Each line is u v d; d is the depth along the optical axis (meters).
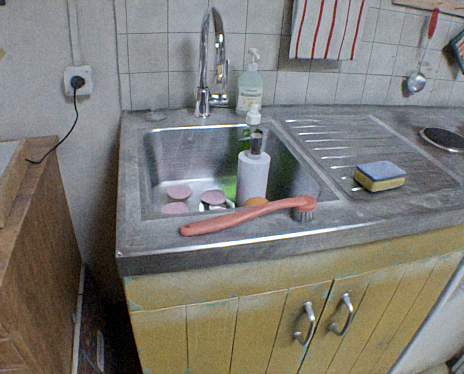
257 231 0.538
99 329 1.115
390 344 0.935
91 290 1.144
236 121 0.923
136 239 0.507
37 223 0.736
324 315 0.732
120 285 1.330
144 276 0.537
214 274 0.571
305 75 1.029
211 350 0.701
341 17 0.881
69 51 0.840
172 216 0.559
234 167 0.956
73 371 0.818
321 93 1.075
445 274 0.791
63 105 0.912
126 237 0.509
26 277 0.625
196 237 0.519
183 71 0.939
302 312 0.701
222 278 0.581
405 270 0.725
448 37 1.063
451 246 0.725
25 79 0.846
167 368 0.705
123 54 0.874
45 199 0.818
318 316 0.727
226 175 0.962
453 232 0.696
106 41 0.852
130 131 0.837
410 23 1.006
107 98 0.935
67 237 1.014
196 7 0.853
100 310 1.189
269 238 0.526
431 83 1.152
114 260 1.254
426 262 0.730
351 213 0.590
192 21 0.870
